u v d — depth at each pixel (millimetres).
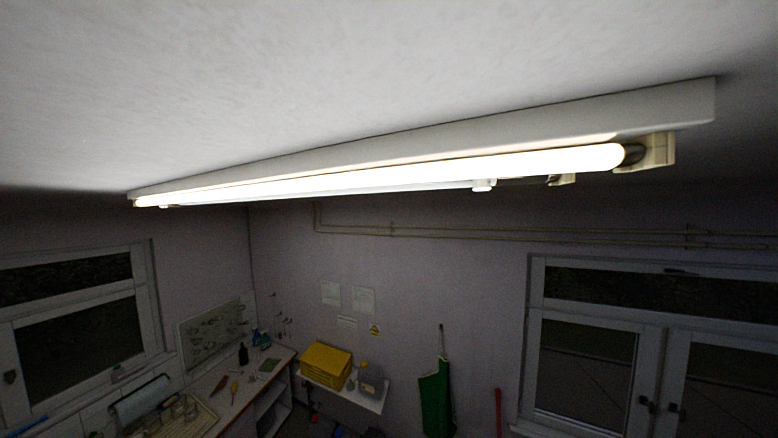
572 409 915
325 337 1544
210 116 144
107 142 185
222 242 1647
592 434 869
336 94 122
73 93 107
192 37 76
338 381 1214
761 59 87
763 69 94
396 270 1237
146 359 1184
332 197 1142
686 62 91
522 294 943
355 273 1375
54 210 859
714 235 659
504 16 70
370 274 1322
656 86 109
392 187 301
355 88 116
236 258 1767
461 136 160
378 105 136
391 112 147
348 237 1382
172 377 1259
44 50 77
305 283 1600
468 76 105
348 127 174
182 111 134
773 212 597
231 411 1157
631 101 114
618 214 774
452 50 87
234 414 1138
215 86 109
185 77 100
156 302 1252
